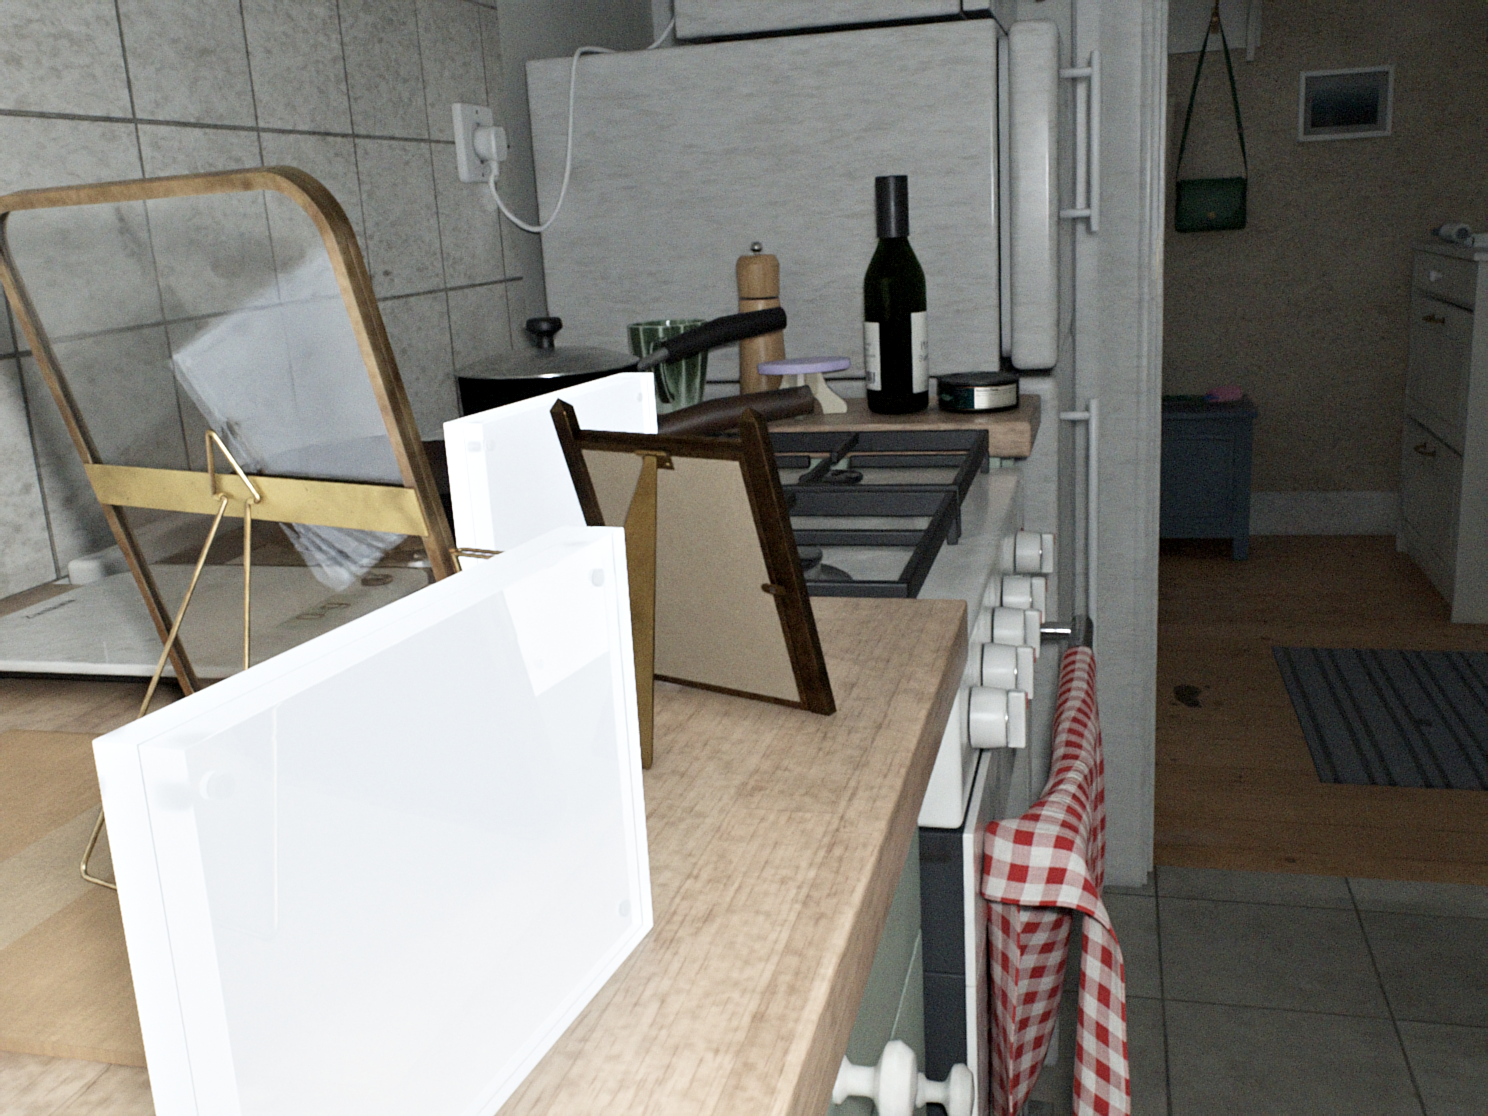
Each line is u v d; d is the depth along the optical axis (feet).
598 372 3.909
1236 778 8.645
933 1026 2.779
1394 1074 5.722
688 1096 1.125
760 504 1.794
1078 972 6.601
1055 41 4.685
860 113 4.890
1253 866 7.524
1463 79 13.088
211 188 1.304
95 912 1.464
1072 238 6.599
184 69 3.381
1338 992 6.319
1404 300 13.699
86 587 2.674
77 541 3.045
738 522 1.833
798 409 3.448
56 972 1.347
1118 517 6.903
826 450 4.384
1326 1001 6.256
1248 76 13.539
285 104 3.793
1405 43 13.132
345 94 4.089
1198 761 8.932
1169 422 13.424
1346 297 13.824
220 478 1.523
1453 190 13.346
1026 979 3.204
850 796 1.676
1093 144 4.844
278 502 1.491
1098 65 4.776
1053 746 3.279
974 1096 2.591
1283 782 8.550
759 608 1.898
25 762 1.904
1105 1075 2.719
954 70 4.775
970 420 4.438
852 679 2.087
